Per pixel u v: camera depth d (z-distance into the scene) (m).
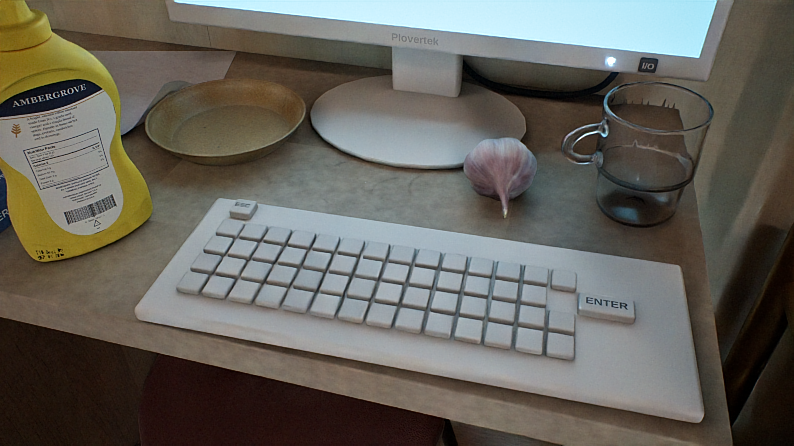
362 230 0.490
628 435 0.375
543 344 0.403
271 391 0.730
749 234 0.749
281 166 0.582
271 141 0.608
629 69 0.545
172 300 0.432
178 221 0.520
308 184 0.561
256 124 0.632
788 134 0.666
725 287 0.803
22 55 0.398
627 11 0.516
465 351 0.399
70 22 0.815
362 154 0.583
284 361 0.419
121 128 0.631
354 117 0.624
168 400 0.720
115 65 0.742
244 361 0.431
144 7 0.773
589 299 0.426
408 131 0.601
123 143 0.612
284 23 0.603
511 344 0.399
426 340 0.406
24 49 0.399
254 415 0.705
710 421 0.377
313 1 0.581
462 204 0.539
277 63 0.748
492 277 0.450
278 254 0.464
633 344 0.404
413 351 0.399
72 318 0.454
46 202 0.451
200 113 0.648
